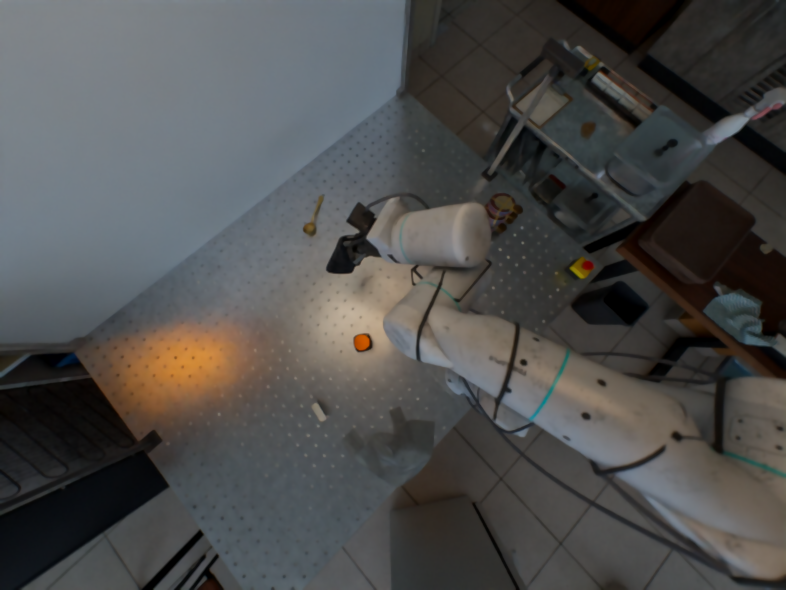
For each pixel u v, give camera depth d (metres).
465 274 0.399
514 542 1.563
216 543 0.874
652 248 1.088
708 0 1.740
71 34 0.479
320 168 1.141
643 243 1.091
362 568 1.528
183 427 0.939
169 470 0.913
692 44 1.905
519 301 1.041
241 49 0.672
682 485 0.215
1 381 1.246
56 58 0.487
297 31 0.732
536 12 2.329
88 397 1.092
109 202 0.718
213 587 1.125
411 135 1.178
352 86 1.005
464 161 1.157
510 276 1.060
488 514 1.588
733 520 0.205
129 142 0.652
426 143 1.172
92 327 0.987
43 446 0.819
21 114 0.507
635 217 1.011
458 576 1.088
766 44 1.698
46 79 0.497
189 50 0.604
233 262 1.056
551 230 1.101
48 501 0.749
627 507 1.606
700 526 0.219
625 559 1.556
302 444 0.933
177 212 0.880
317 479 0.913
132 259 0.893
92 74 0.531
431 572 1.126
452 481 1.619
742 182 2.037
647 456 0.222
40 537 0.805
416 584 1.085
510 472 1.633
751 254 1.126
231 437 0.935
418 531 1.368
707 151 0.941
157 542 1.540
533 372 0.275
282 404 0.957
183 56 0.605
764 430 0.226
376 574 1.524
